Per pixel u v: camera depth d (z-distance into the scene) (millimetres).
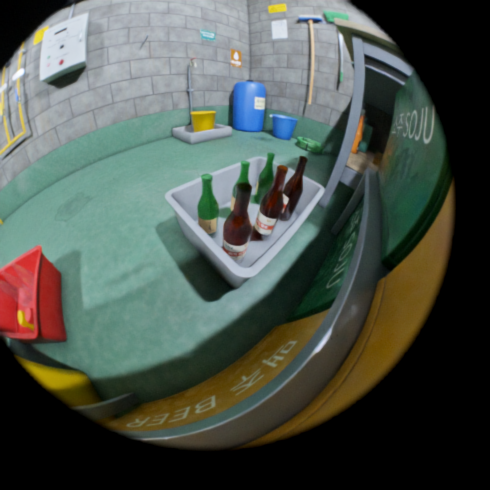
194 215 519
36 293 152
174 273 390
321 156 1120
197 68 1167
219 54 1154
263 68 1317
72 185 833
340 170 446
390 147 148
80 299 285
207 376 176
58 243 434
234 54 1224
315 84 962
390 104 253
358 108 267
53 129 693
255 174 642
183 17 652
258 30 943
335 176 476
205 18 739
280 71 1180
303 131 1394
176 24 696
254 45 1160
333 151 1187
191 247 460
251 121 1537
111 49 599
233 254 350
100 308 281
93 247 443
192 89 1264
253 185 674
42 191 831
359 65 154
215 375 174
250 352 205
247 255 422
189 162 947
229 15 773
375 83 198
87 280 340
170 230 515
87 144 1000
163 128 1397
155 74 1001
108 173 911
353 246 200
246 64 1396
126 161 1050
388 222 95
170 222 545
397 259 56
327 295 169
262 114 1522
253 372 110
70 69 460
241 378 109
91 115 885
